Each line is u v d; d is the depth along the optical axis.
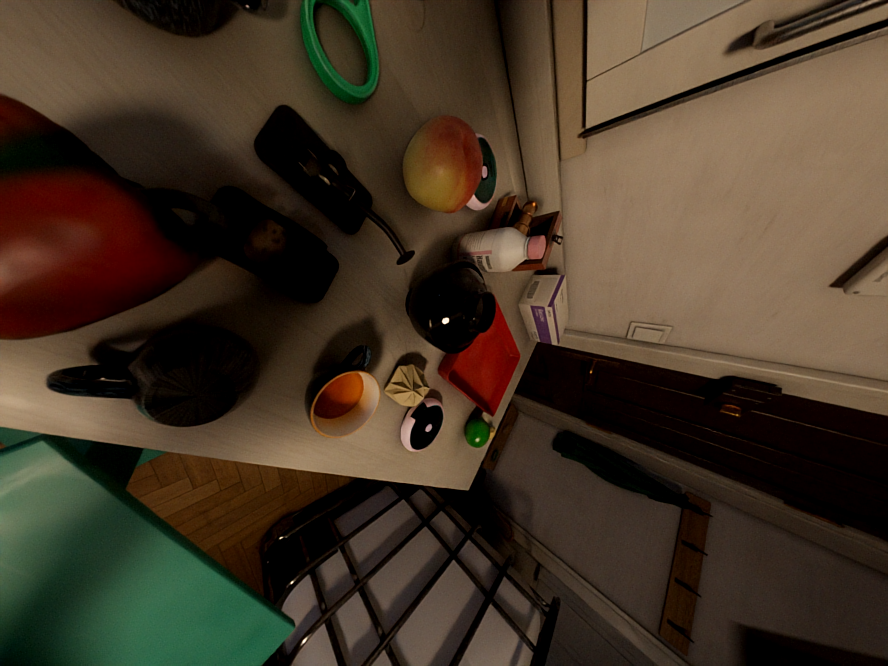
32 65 0.087
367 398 0.217
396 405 0.301
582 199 0.409
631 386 0.829
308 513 1.228
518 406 2.069
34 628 0.142
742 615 1.062
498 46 0.284
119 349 0.122
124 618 0.175
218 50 0.122
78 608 0.155
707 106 0.255
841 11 0.153
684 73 0.233
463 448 0.490
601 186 0.377
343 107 0.175
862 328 0.337
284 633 0.297
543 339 0.615
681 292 0.449
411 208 0.245
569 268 0.547
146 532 0.174
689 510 1.322
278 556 1.050
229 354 0.128
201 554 0.210
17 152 0.060
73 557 0.149
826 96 0.211
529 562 1.794
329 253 0.189
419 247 0.266
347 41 0.166
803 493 0.789
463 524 1.240
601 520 1.500
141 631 0.185
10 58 0.083
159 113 0.113
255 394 0.177
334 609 0.811
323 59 0.150
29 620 0.139
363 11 0.160
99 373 0.113
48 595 0.144
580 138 0.333
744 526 1.203
